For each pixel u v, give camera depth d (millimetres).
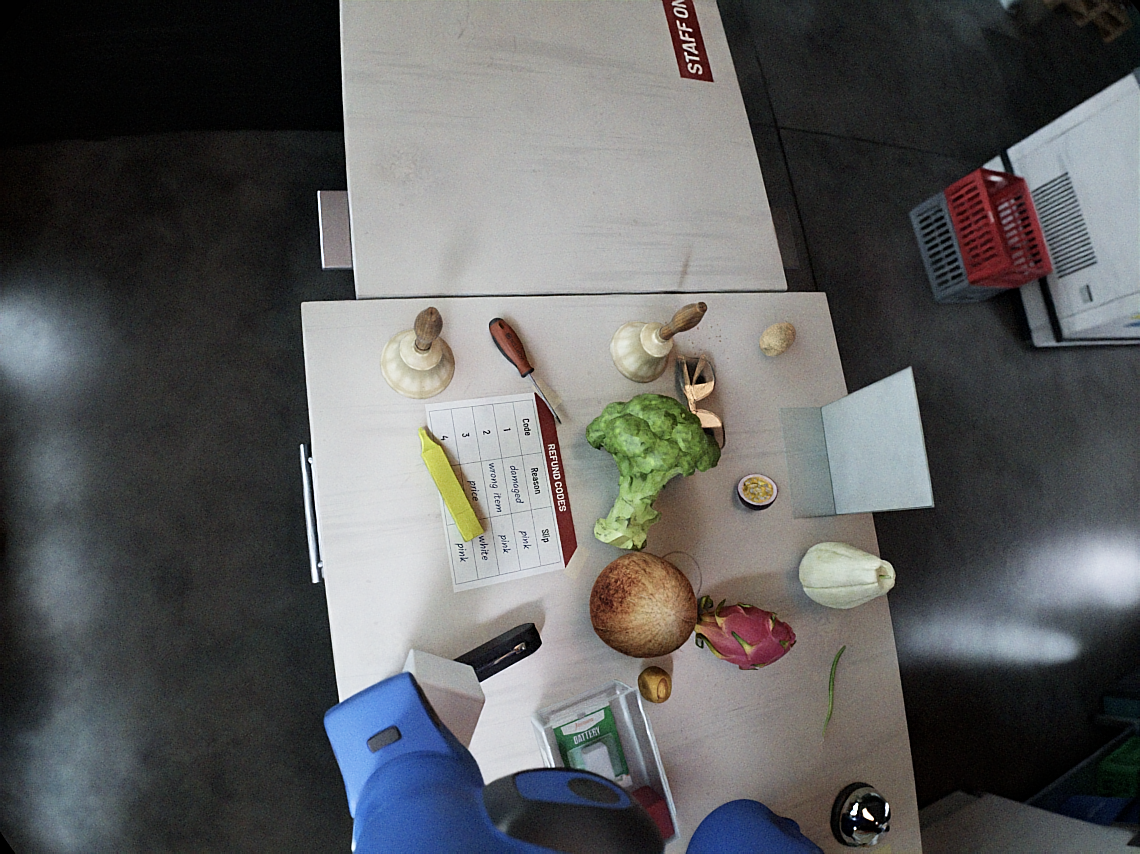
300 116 1527
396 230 695
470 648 640
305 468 722
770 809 718
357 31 724
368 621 612
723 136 884
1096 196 2036
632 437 612
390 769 360
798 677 763
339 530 619
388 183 702
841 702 778
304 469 722
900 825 776
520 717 644
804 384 848
